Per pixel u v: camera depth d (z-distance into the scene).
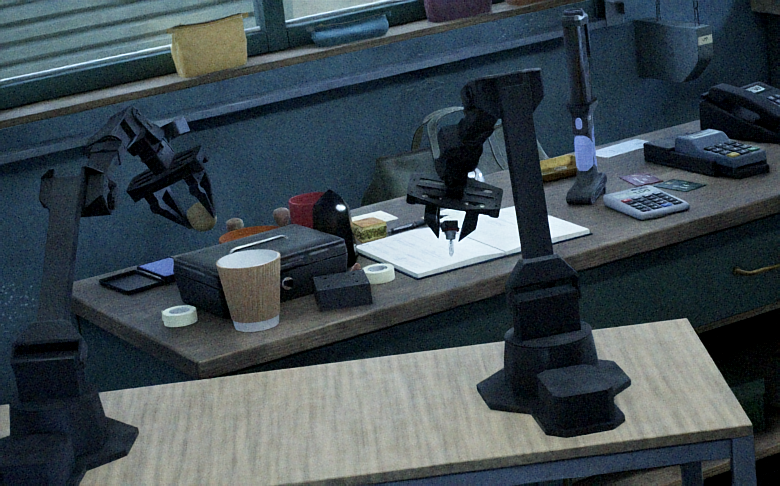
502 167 5.445
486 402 2.969
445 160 3.273
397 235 3.783
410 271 3.573
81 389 2.955
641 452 2.787
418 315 3.458
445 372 3.120
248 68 5.346
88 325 3.721
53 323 2.971
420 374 3.125
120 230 5.246
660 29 5.818
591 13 5.843
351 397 3.063
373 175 5.584
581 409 2.814
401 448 2.845
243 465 2.852
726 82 6.125
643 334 3.182
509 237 3.688
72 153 5.145
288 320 3.416
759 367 4.139
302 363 3.377
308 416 3.007
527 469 2.785
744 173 3.936
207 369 3.280
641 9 5.926
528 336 2.958
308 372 3.193
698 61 5.708
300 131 5.450
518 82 2.955
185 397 3.148
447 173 3.321
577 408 2.813
